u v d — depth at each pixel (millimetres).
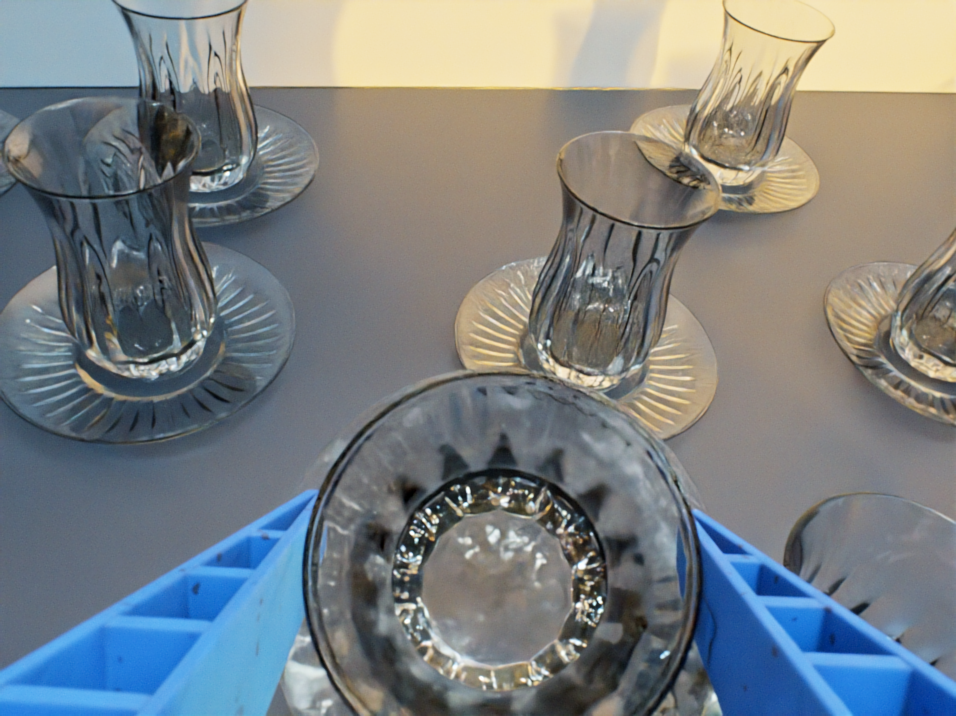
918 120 565
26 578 249
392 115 473
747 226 441
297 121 455
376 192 417
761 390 352
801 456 328
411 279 373
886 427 346
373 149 445
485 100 500
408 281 371
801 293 405
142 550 261
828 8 527
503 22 482
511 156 458
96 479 277
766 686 90
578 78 523
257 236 379
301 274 365
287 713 232
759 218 448
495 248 397
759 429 335
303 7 448
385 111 475
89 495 273
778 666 87
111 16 427
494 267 387
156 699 70
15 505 266
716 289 398
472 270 383
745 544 121
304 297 355
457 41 484
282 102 467
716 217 443
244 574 100
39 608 243
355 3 453
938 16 552
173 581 97
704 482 312
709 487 311
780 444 331
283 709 233
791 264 421
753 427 336
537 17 485
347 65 479
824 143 521
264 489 284
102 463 282
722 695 106
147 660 85
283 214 394
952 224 472
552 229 414
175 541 265
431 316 357
